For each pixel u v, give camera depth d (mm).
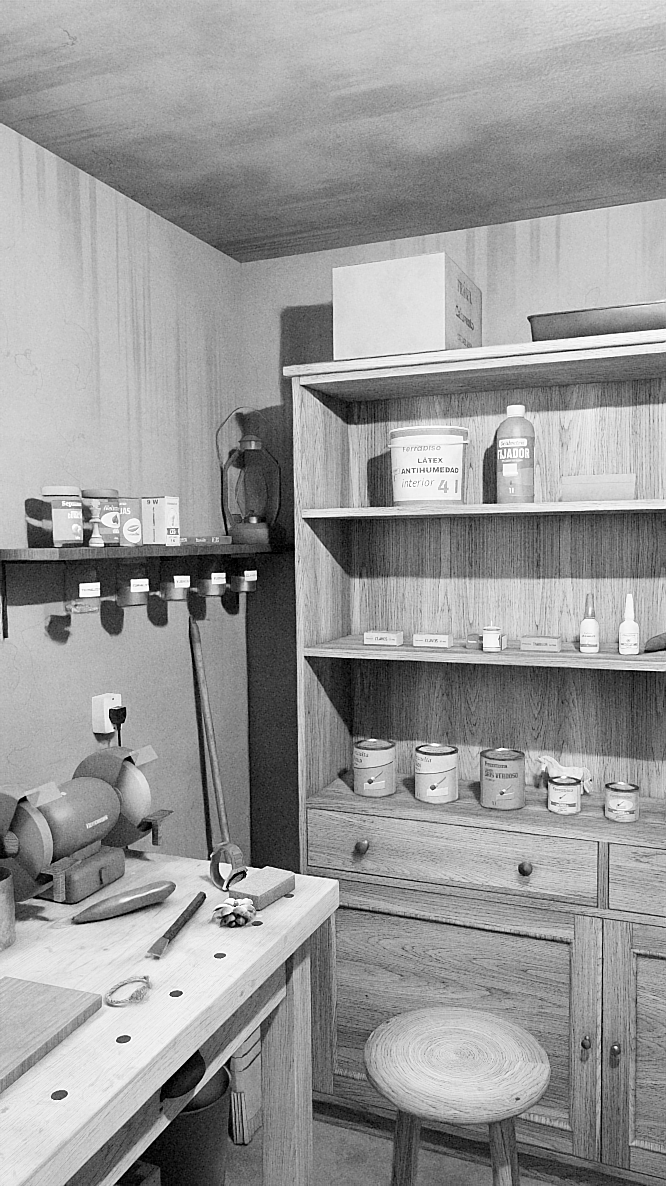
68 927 1433
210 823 2441
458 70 1516
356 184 1997
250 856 2662
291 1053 1562
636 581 2164
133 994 1191
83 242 1910
